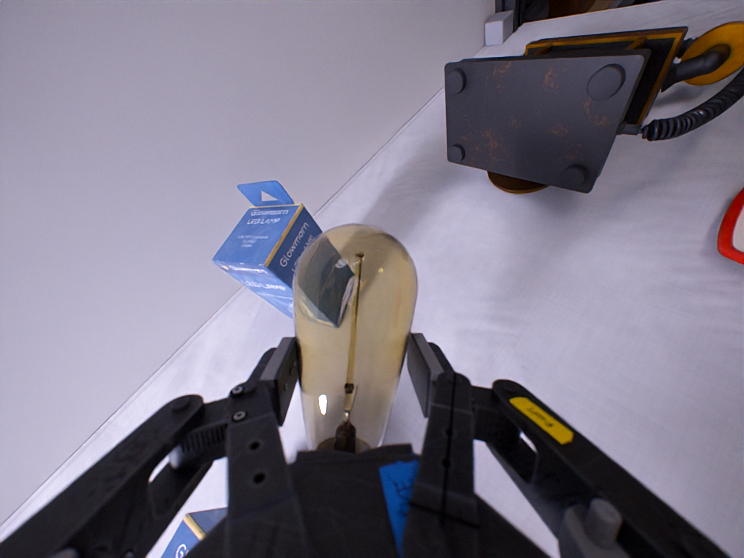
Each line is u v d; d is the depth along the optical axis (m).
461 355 0.225
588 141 0.212
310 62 0.322
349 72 0.361
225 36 0.260
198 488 0.241
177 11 0.232
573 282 0.226
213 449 0.084
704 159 0.245
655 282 0.205
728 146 0.244
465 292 0.255
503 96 0.237
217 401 0.092
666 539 0.051
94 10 0.203
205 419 0.084
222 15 0.252
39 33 0.191
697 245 0.209
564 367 0.195
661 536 0.051
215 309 0.365
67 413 0.295
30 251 0.229
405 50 0.408
